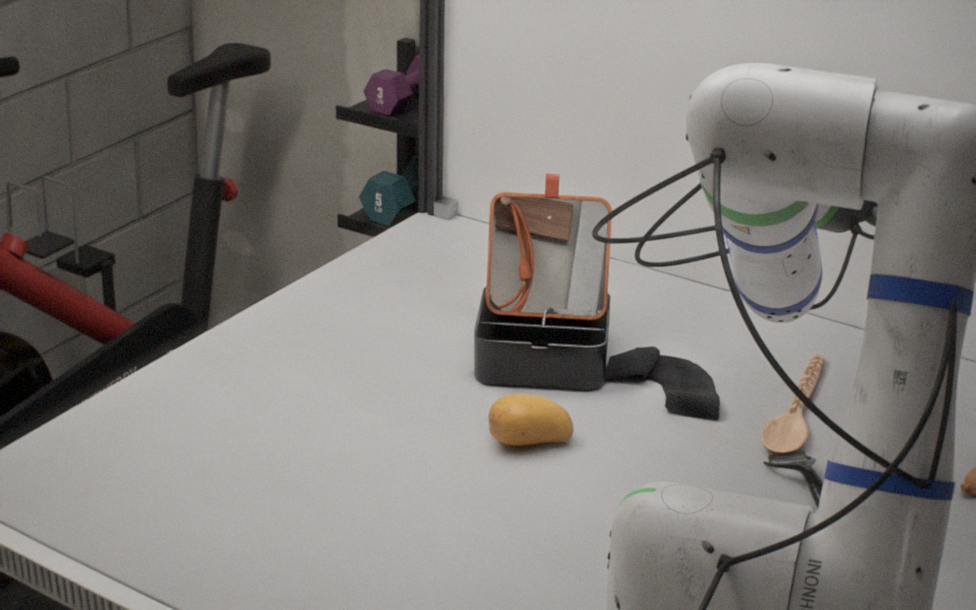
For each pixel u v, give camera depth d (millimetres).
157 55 3740
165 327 3385
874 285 1522
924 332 1487
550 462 2103
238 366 2309
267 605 1818
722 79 1548
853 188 1519
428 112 2714
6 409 3112
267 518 1973
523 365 2252
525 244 2357
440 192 2789
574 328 2298
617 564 1554
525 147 2671
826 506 1516
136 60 3684
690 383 2282
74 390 3188
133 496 2006
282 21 3669
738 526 1516
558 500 2025
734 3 2374
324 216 3813
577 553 1924
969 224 1491
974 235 1496
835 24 2298
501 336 2313
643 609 1541
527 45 2597
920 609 1484
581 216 2344
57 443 2110
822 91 1519
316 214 3824
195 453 2100
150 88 3750
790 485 2062
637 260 1920
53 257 3615
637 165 2567
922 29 2227
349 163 3715
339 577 1871
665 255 2599
